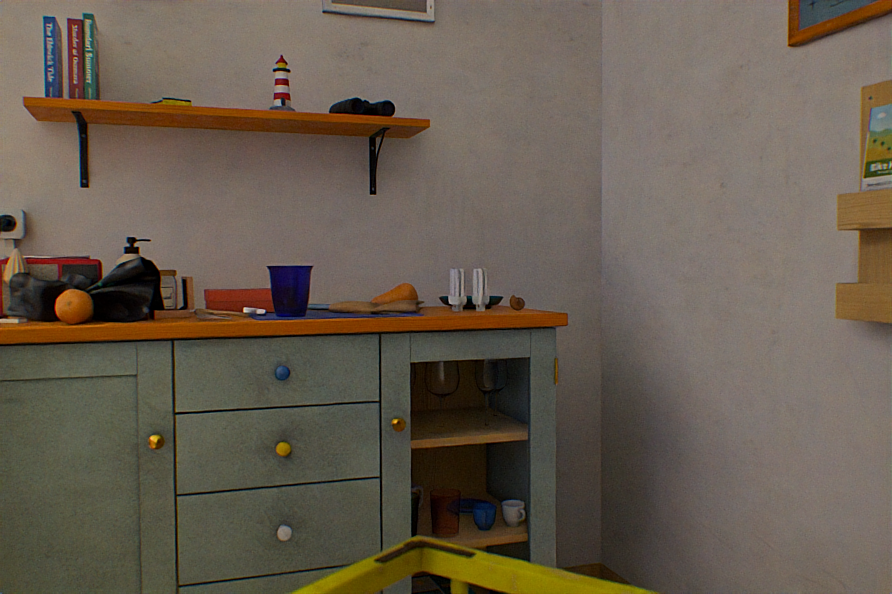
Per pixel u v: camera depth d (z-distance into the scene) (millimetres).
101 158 1938
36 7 1881
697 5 1933
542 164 2309
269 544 1681
